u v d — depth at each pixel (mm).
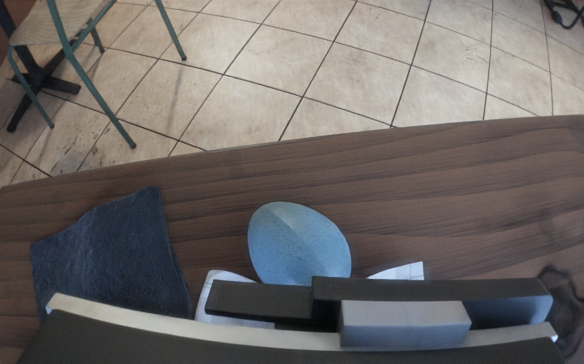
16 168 1224
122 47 1496
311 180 316
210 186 316
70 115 1329
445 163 321
